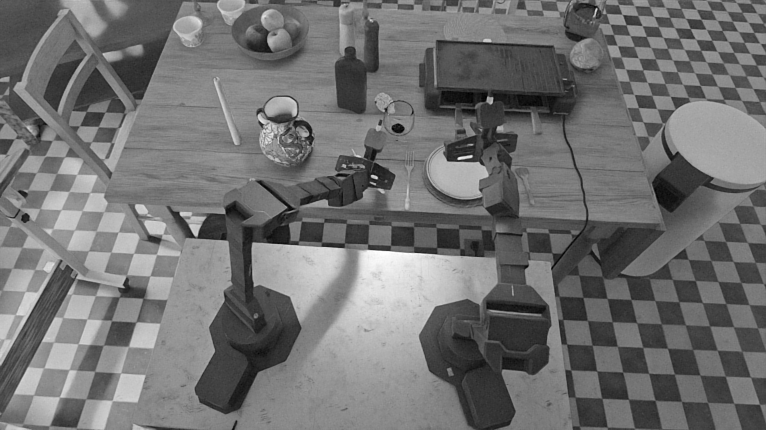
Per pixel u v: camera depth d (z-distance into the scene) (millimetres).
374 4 2934
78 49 2040
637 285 1983
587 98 1489
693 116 1536
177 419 1033
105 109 2459
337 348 1119
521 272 764
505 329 705
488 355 701
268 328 1057
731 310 1929
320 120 1427
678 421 1707
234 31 1536
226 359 1048
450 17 1687
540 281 1213
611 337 1867
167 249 2043
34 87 1363
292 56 1571
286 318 1145
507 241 799
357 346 1122
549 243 2082
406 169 1336
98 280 1881
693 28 2866
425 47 1602
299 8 1703
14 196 1432
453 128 1417
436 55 1423
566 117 1446
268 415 1040
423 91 1494
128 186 1295
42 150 2315
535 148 1381
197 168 1329
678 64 2694
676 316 1914
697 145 1472
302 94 1481
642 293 1964
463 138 953
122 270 1989
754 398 1749
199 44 1595
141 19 2147
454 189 1288
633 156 1371
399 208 1269
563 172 1338
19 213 1511
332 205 1021
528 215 1263
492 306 738
